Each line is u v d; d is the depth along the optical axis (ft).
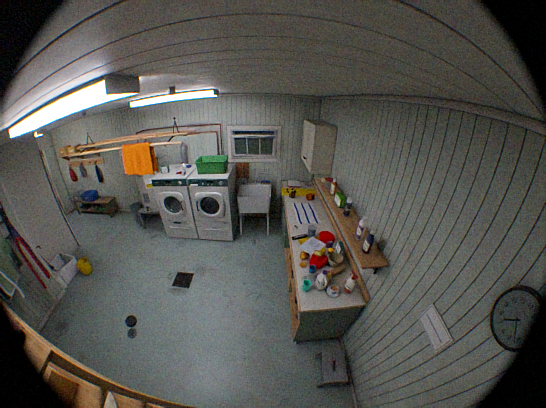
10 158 3.694
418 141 3.099
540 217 0.753
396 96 3.563
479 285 1.557
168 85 3.890
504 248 1.253
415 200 3.284
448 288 2.156
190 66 2.201
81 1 0.262
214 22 0.909
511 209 1.194
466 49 0.555
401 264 3.589
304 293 5.282
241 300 7.973
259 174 12.370
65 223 8.104
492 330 1.050
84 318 5.330
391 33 0.805
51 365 0.918
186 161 11.486
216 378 4.802
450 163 2.324
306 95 9.913
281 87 6.127
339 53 1.523
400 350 2.914
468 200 1.959
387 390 2.772
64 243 7.878
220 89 6.872
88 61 0.927
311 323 5.253
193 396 4.057
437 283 2.435
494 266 1.369
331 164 8.680
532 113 0.647
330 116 8.704
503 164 1.299
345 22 0.830
